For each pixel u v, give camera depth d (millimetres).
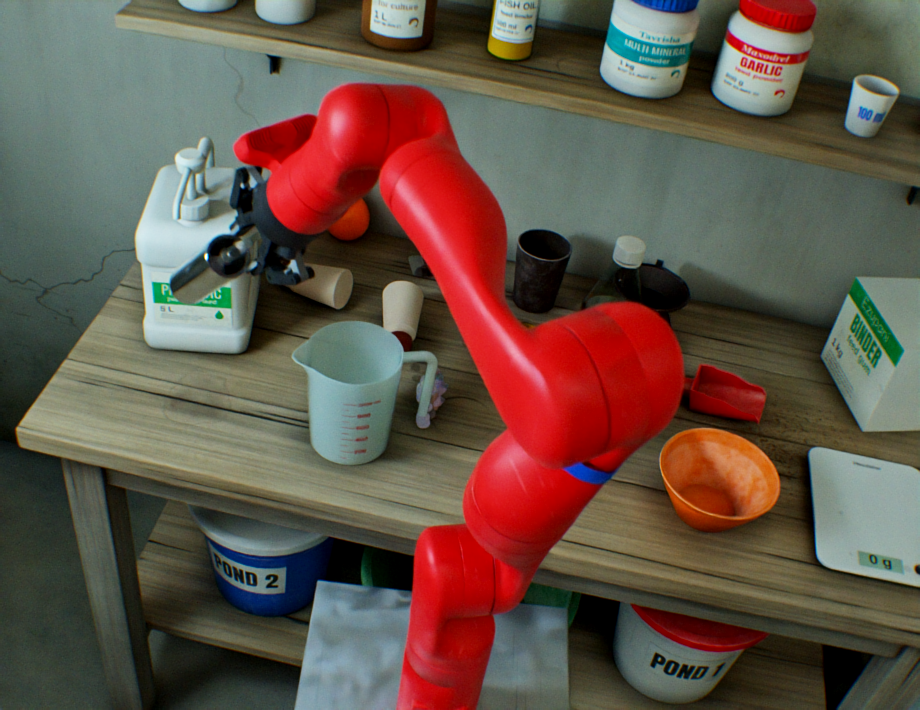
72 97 1707
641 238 1681
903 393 1484
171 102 1680
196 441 1362
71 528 2160
